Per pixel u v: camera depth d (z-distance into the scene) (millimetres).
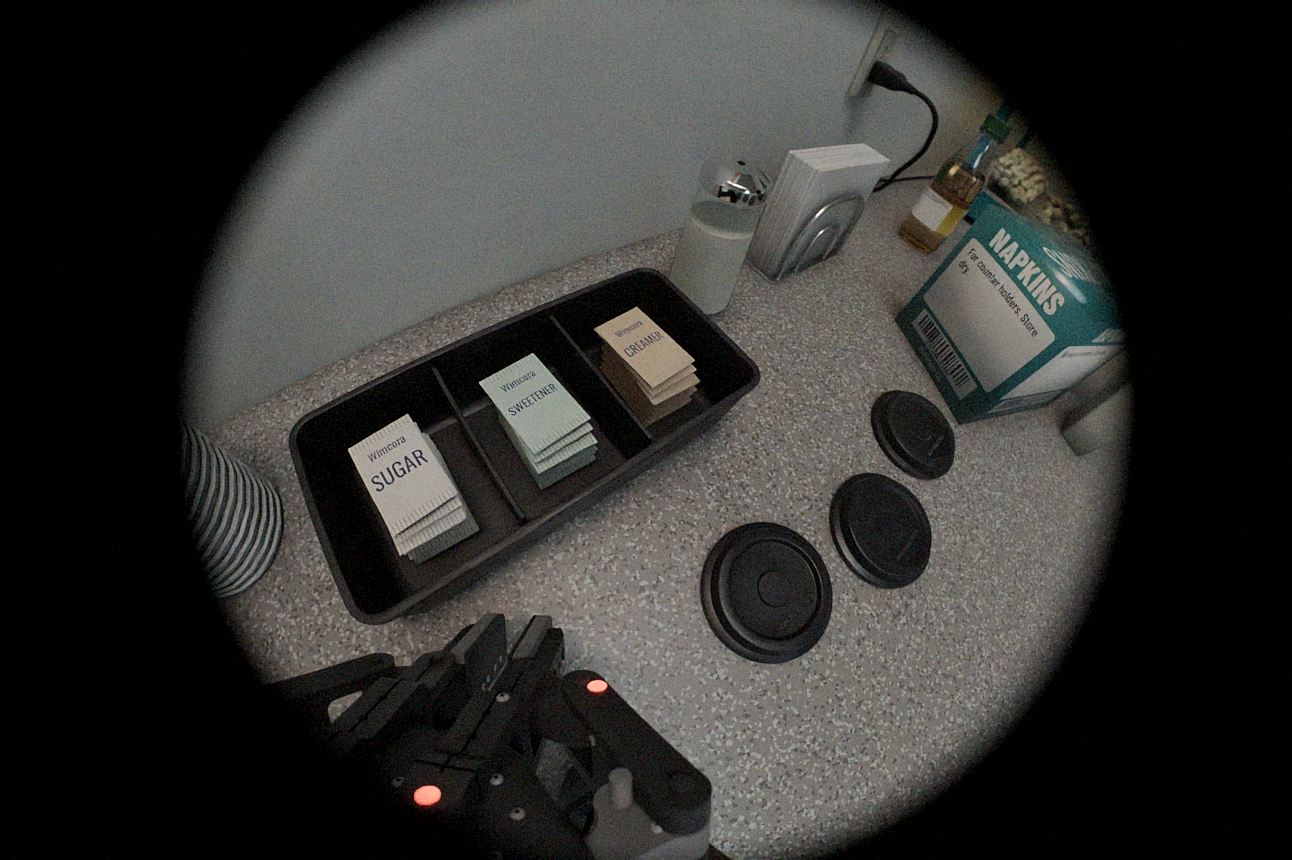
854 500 279
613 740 79
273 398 254
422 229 257
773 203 358
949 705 222
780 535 257
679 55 265
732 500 279
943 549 285
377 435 211
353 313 267
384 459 204
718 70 297
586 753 96
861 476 301
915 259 512
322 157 176
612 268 382
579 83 242
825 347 377
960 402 354
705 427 282
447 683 103
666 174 366
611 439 283
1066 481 351
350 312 264
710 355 293
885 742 207
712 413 241
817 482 298
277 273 204
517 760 72
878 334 404
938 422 340
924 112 567
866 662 233
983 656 243
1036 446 368
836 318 403
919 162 730
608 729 83
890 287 457
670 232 430
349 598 155
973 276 320
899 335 411
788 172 328
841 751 202
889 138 571
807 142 456
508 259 330
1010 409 367
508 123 236
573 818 164
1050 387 341
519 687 99
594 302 290
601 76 247
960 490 318
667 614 233
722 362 287
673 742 196
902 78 373
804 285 422
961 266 330
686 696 210
